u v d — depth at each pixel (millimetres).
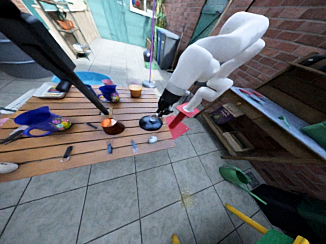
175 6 2406
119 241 601
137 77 2191
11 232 536
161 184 864
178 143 1212
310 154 548
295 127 653
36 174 278
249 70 1106
